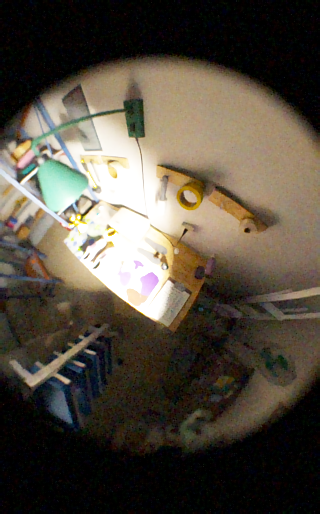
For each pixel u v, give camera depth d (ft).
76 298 4.320
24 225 4.406
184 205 1.225
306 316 0.831
